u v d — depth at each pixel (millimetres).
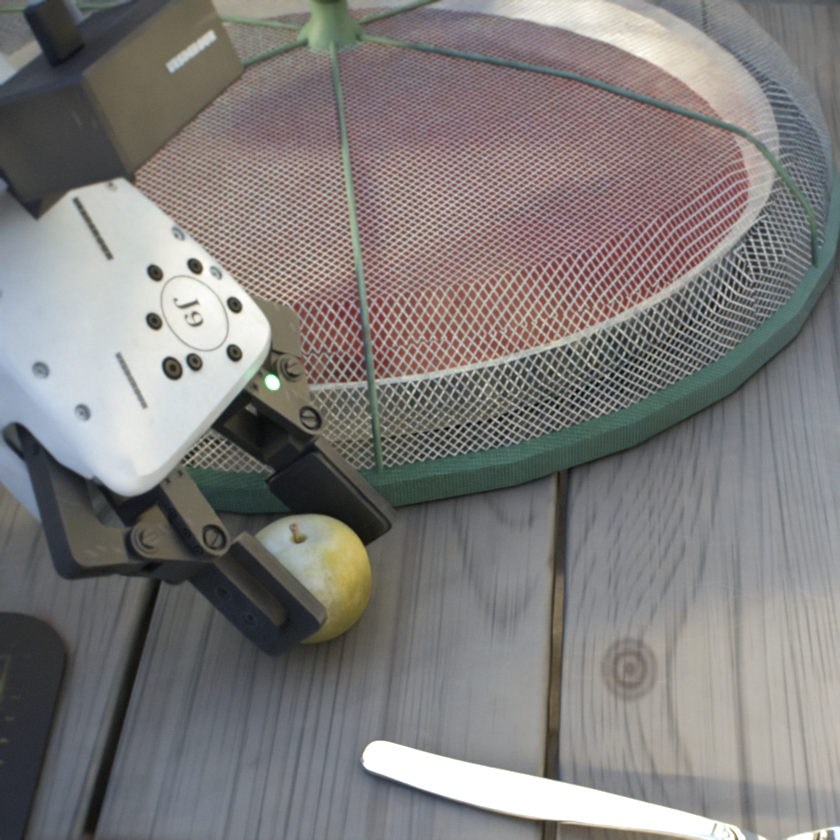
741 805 607
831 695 644
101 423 588
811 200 888
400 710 640
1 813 602
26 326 581
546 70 804
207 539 609
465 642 664
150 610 694
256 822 603
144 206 632
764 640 664
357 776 617
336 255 831
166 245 630
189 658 659
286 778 617
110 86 522
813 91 970
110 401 592
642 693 646
